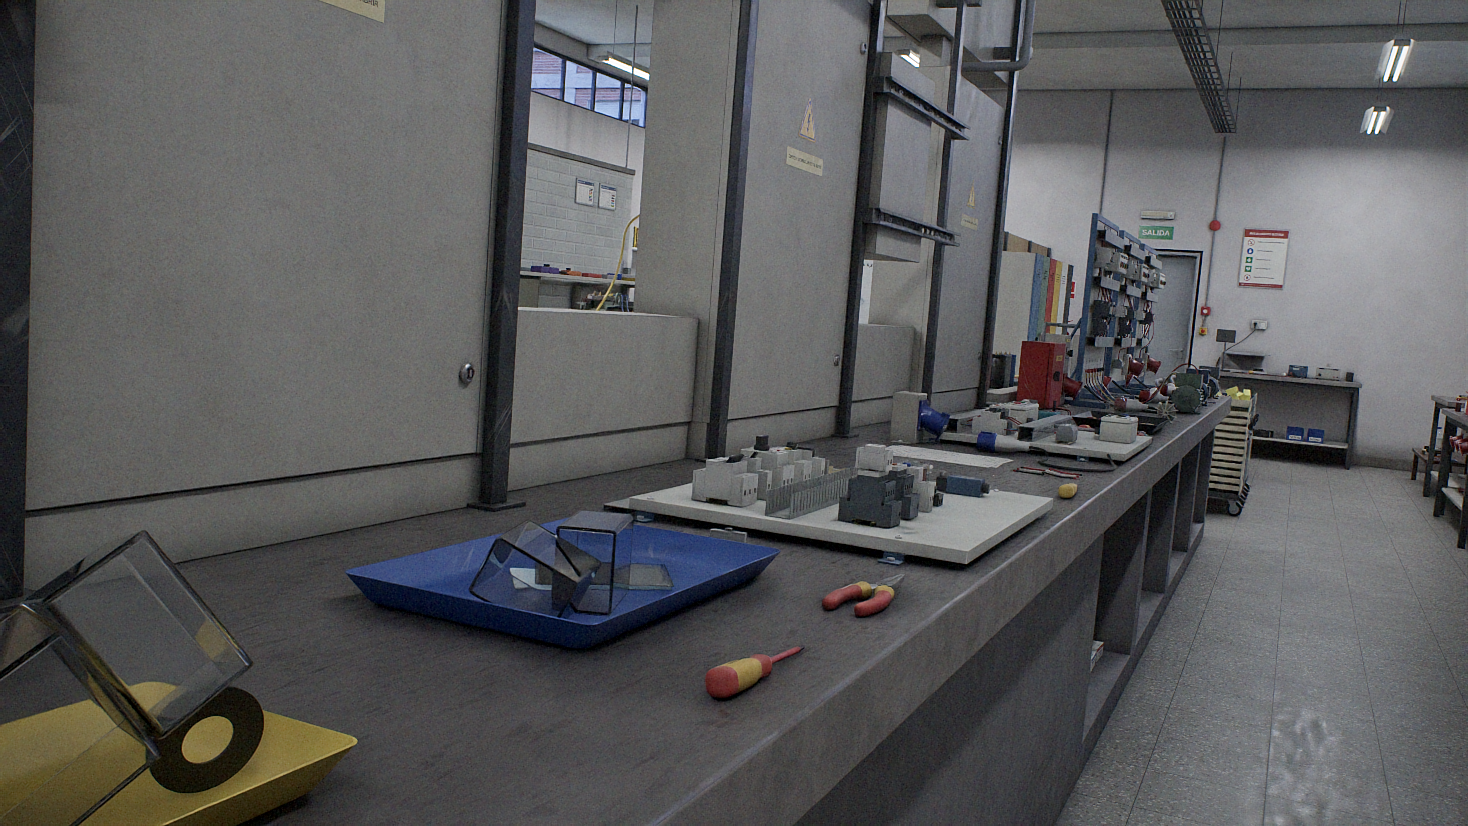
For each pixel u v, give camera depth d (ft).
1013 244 38.814
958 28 12.231
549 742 2.896
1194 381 16.960
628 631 3.898
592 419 6.988
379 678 3.261
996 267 14.687
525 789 2.616
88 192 3.835
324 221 4.760
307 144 4.638
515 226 5.775
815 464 6.774
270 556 4.536
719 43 7.920
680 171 8.091
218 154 4.270
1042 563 6.306
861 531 5.445
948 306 13.187
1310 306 40.399
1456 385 38.705
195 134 4.174
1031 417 11.545
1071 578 8.759
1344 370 40.060
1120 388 19.267
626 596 4.307
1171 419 14.473
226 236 4.339
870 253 10.368
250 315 4.477
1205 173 41.587
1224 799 10.129
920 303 12.547
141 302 4.052
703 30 7.964
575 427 6.832
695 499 5.933
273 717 2.631
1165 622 16.191
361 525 5.167
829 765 3.486
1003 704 6.944
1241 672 14.039
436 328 5.445
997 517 6.123
